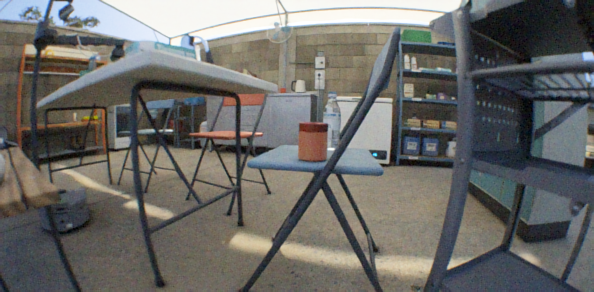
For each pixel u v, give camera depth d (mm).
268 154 722
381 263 854
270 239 1070
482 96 484
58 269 488
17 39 1264
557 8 180
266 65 3944
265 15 3713
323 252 963
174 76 579
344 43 3497
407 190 1841
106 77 493
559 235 654
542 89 343
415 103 3272
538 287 326
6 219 549
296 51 3753
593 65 115
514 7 266
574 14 144
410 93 2824
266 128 3235
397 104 3165
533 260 594
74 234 768
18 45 1322
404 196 1692
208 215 1293
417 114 3282
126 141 3482
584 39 192
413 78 3234
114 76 482
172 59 490
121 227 976
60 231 739
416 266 800
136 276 644
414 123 2838
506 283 411
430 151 2790
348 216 1356
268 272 807
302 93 3002
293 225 588
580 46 230
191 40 773
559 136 648
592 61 115
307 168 588
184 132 4371
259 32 3917
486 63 476
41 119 2031
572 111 342
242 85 834
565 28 217
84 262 606
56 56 1885
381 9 3176
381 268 818
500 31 392
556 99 381
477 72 395
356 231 1158
